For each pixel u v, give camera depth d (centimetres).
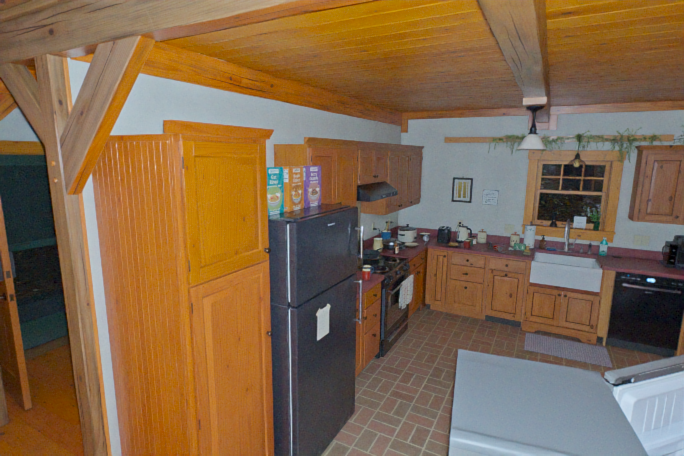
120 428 211.5
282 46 219.9
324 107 368.2
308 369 237.2
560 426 112.8
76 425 296.1
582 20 173.4
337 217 252.0
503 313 471.7
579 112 453.6
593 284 419.1
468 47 218.3
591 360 396.9
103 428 205.5
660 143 425.0
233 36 202.0
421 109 514.7
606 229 459.0
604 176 461.9
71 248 183.7
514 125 490.1
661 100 412.6
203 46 221.5
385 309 381.8
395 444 279.8
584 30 187.1
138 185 172.0
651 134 427.4
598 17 169.5
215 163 176.8
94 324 195.9
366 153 383.2
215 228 180.1
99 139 165.8
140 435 203.0
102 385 202.5
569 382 134.9
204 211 173.5
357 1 106.6
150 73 209.6
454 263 490.8
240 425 209.1
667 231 433.9
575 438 108.1
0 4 168.4
